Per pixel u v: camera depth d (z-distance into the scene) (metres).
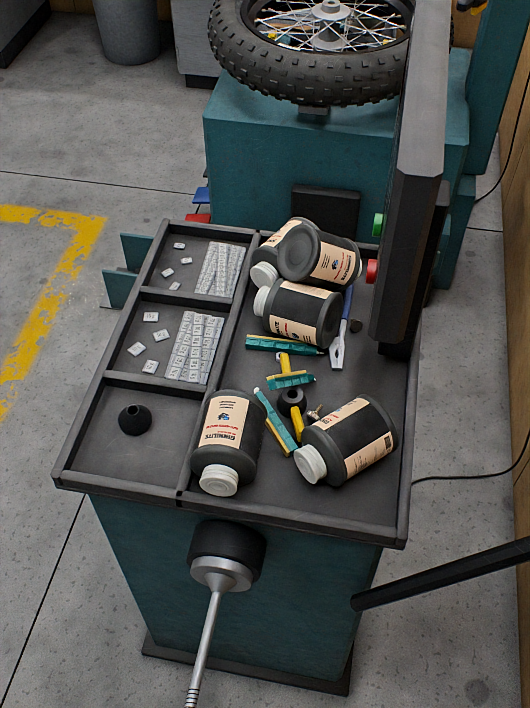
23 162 2.774
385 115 1.840
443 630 1.610
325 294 1.027
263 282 1.118
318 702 1.514
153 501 0.910
